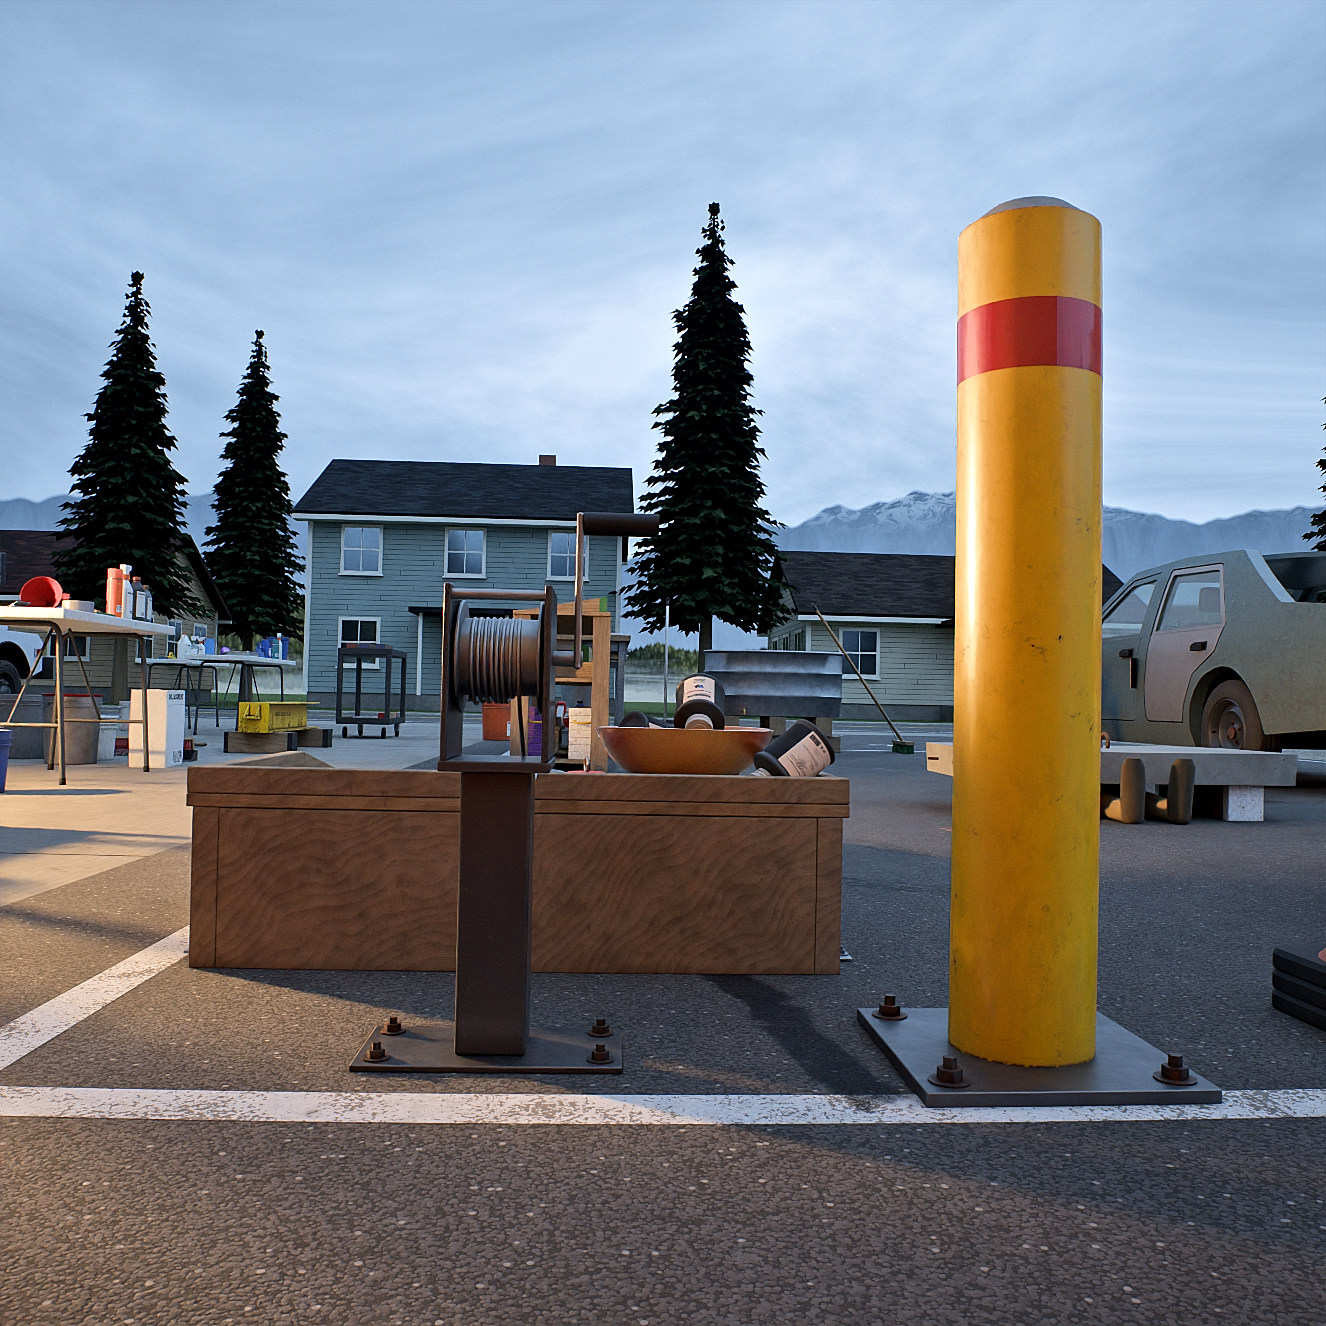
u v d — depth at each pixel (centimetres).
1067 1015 122.7
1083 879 124.1
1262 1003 156.0
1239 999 158.1
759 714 945.1
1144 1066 122.8
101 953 171.2
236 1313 72.4
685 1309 74.6
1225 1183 95.7
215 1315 72.0
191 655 1007.4
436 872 166.7
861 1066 126.4
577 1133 105.2
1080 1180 96.3
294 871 165.5
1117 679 756.4
